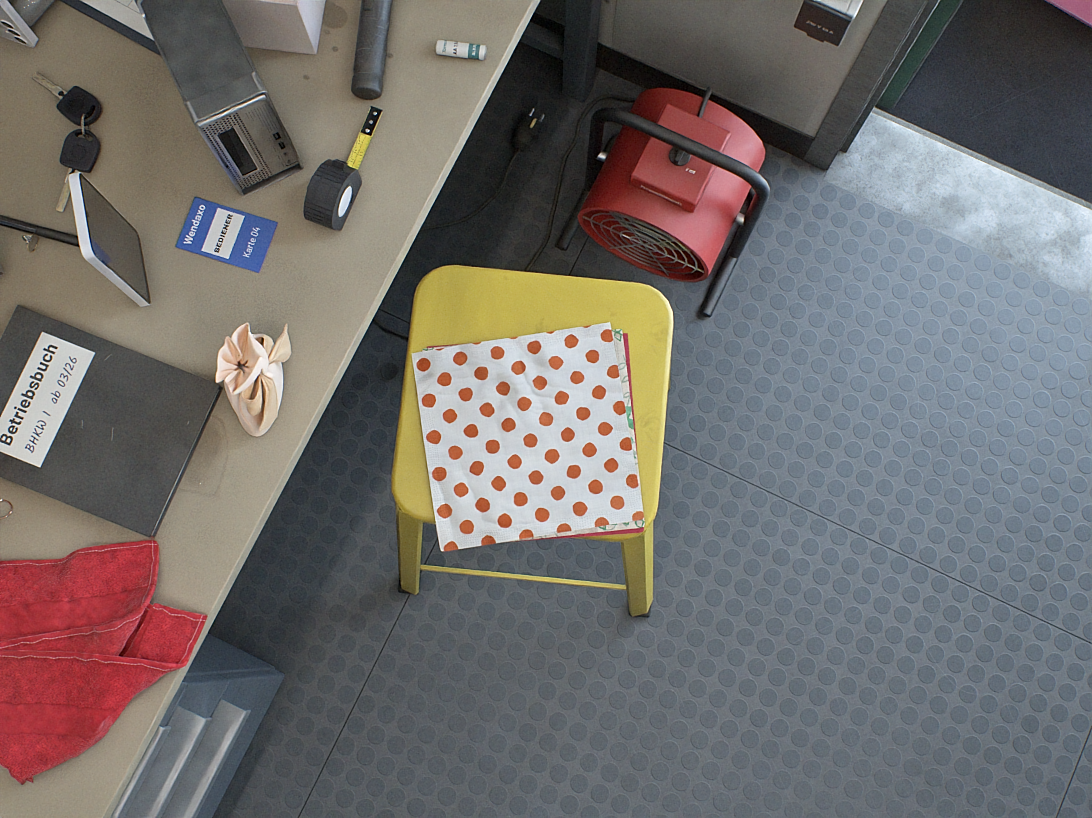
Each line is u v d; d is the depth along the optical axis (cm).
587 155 205.2
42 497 119.1
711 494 195.3
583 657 190.6
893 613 192.2
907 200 203.9
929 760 188.3
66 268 123.2
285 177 124.8
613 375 131.7
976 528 194.7
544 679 189.9
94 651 113.6
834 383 198.7
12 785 114.4
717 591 192.6
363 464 195.6
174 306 122.6
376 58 124.5
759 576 193.1
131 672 113.1
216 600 117.6
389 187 125.1
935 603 192.6
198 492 119.4
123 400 119.5
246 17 121.3
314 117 126.3
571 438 130.4
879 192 204.1
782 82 185.9
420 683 189.7
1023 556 194.0
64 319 122.3
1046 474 196.3
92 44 127.5
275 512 194.1
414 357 132.0
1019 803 187.3
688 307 200.7
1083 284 201.6
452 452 130.1
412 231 124.4
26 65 127.0
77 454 118.5
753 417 197.5
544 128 205.9
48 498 119.1
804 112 191.3
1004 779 187.9
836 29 154.9
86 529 118.6
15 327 120.7
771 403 198.0
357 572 192.6
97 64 127.1
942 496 195.6
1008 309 201.1
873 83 173.9
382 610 191.6
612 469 129.9
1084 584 193.3
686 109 178.9
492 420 130.5
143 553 117.8
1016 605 192.6
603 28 194.5
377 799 186.6
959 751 188.6
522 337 132.4
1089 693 190.3
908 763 188.2
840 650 191.1
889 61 167.1
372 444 196.2
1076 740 189.1
